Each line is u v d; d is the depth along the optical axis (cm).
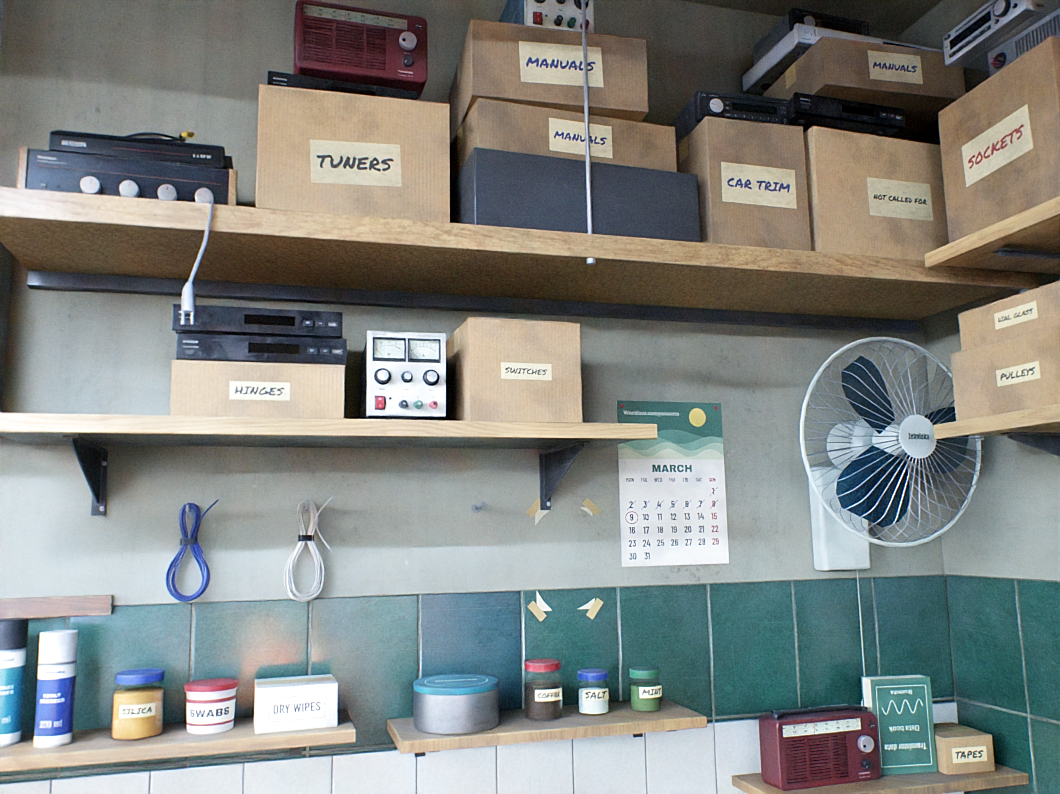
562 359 152.0
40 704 135.6
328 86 153.9
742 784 172.5
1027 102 140.1
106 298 158.0
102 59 163.8
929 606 195.9
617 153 157.7
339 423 137.5
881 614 192.2
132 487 154.7
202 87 168.2
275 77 151.1
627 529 178.6
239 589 157.1
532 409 149.1
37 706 135.9
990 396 152.3
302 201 145.1
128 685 150.1
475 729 148.0
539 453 175.2
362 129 149.5
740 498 186.9
